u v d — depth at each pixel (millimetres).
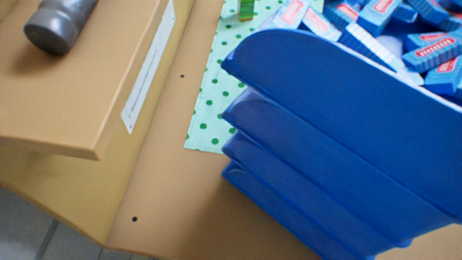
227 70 338
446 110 202
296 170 384
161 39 639
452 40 319
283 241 535
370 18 324
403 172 267
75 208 411
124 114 515
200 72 729
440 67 316
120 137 515
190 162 608
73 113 212
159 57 643
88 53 241
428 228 293
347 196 351
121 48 244
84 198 430
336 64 237
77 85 224
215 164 606
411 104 216
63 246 474
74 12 231
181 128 648
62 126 206
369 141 269
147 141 630
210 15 833
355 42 303
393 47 357
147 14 266
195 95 693
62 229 464
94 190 455
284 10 318
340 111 268
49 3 224
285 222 540
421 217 288
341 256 471
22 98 217
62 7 225
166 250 523
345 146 291
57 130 205
